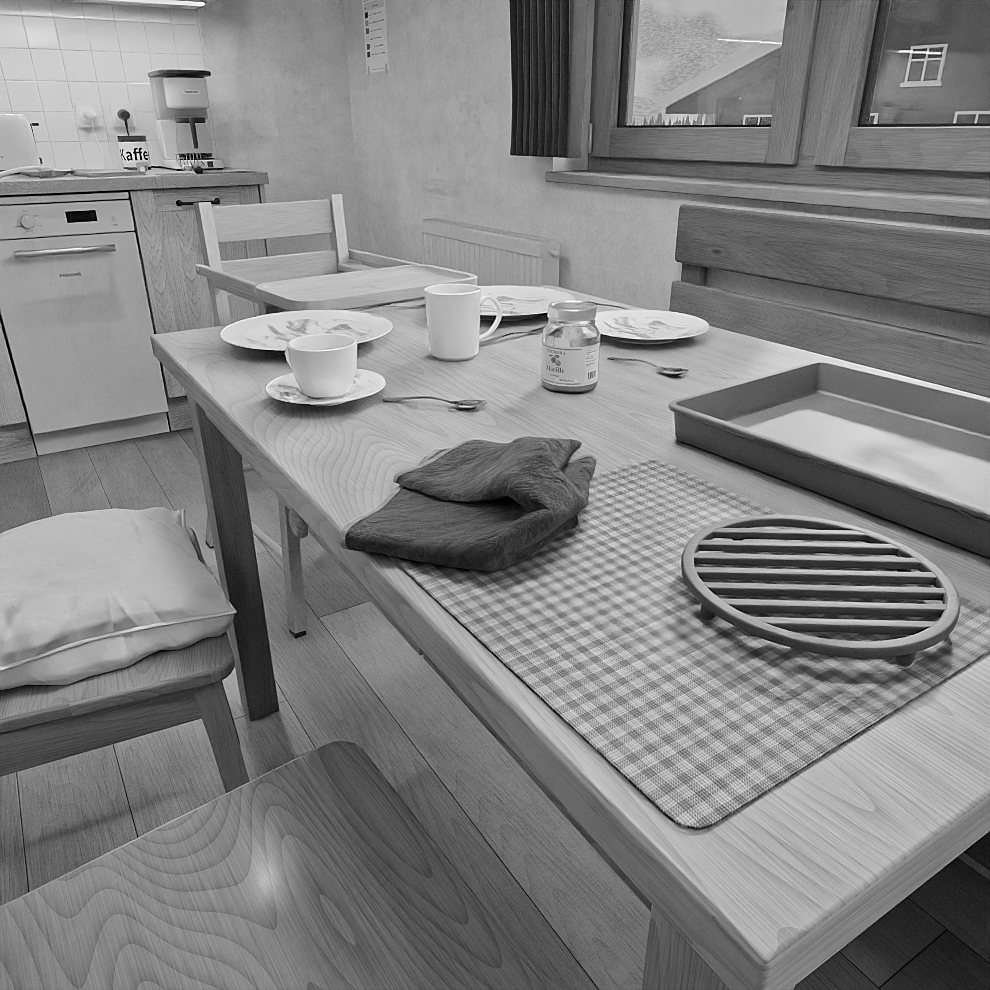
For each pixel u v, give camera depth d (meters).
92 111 2.900
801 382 0.943
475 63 2.567
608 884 1.203
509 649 0.499
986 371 1.373
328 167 3.470
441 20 2.677
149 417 2.951
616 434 0.849
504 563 0.579
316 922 0.647
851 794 0.392
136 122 3.013
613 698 0.455
